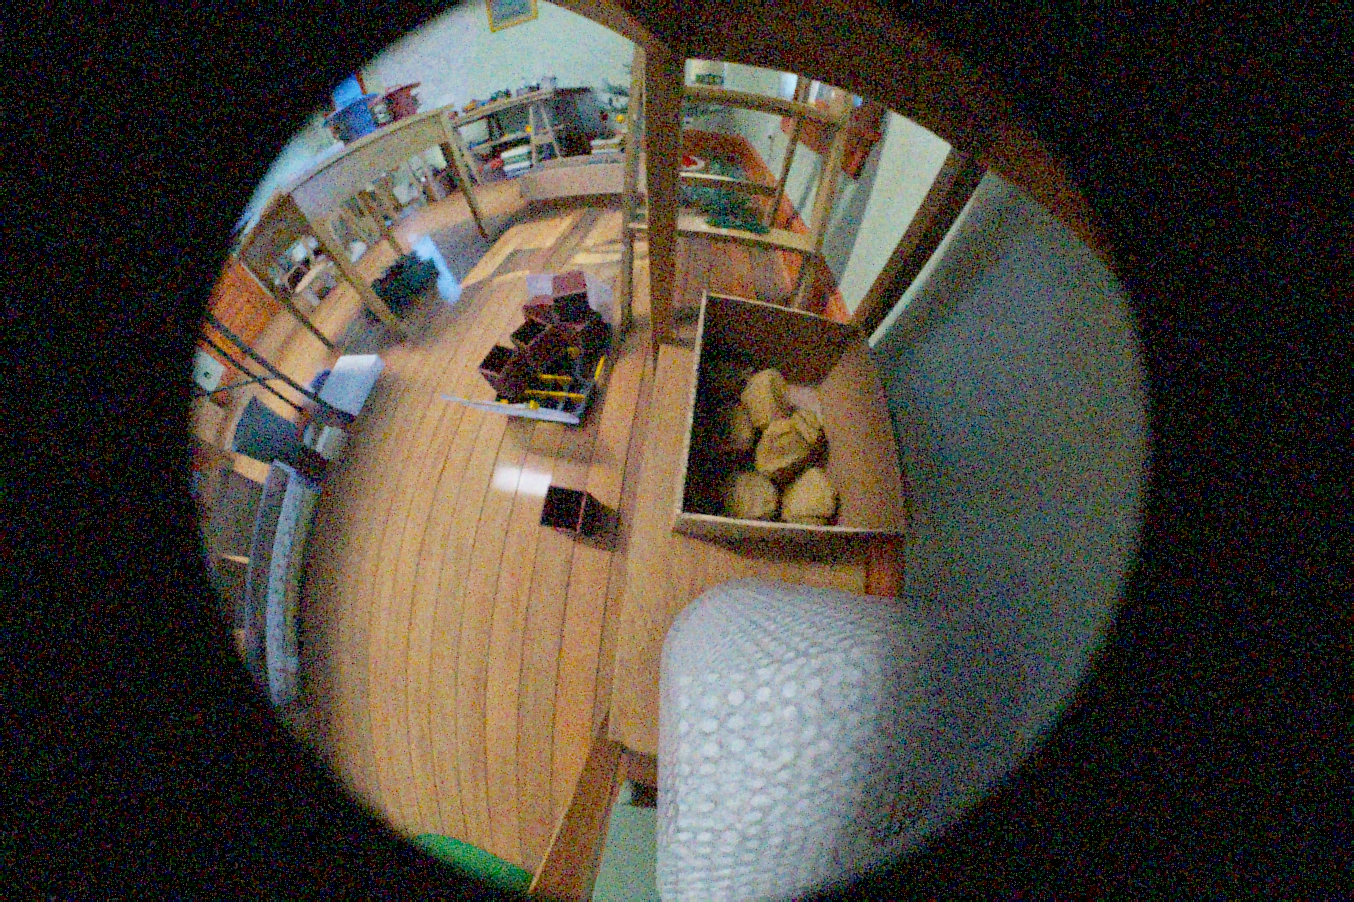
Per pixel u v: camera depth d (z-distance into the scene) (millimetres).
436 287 907
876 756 53
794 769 56
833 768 57
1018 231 122
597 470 596
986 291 197
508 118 1495
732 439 355
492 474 581
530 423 638
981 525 208
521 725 353
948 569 242
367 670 327
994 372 203
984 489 212
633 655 307
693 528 314
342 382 628
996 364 199
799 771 55
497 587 479
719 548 371
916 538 316
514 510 550
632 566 358
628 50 1016
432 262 972
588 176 1007
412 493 545
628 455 613
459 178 741
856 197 452
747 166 1636
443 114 455
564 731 359
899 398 393
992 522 192
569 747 343
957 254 230
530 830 209
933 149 194
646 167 230
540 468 592
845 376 385
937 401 305
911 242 246
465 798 222
